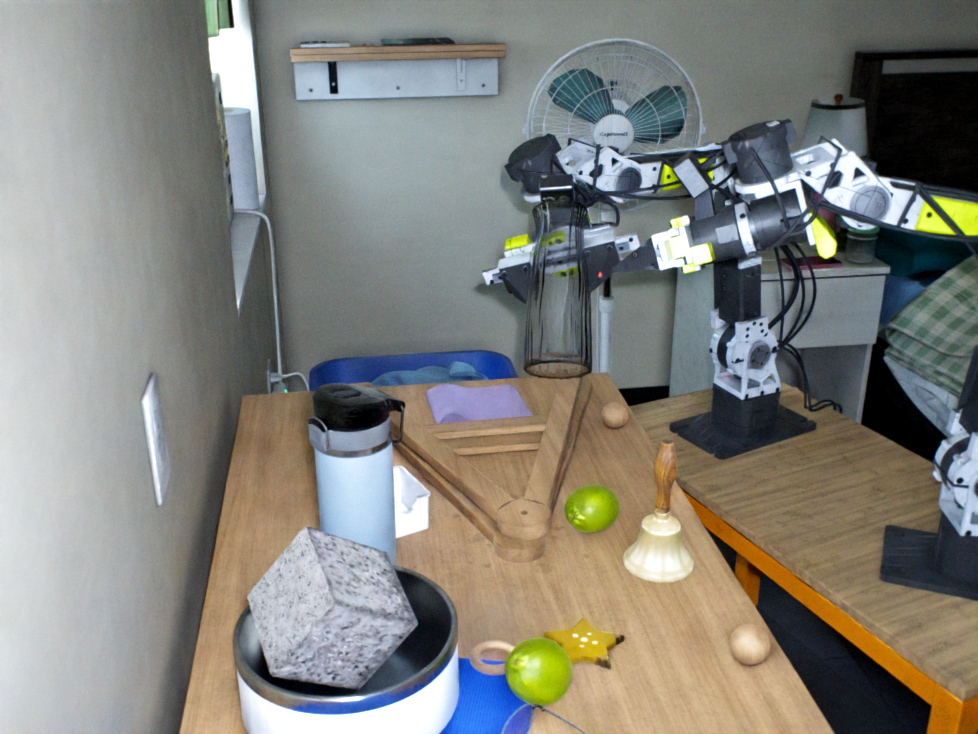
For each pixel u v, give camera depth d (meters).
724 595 1.149
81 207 0.803
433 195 2.905
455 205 2.925
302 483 1.389
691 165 1.129
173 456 1.128
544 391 1.659
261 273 2.384
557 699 0.970
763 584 2.430
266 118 2.760
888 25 2.900
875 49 2.921
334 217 2.889
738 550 1.446
